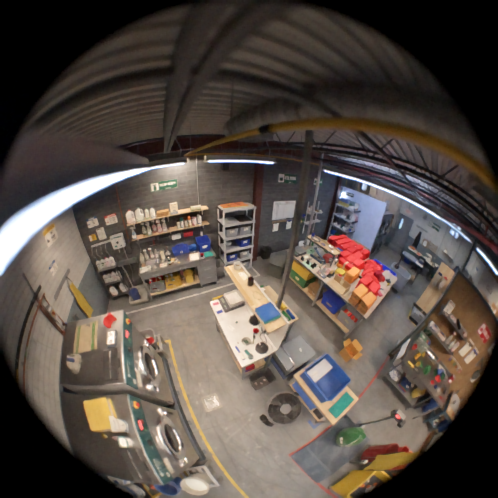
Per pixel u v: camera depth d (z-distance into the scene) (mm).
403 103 171
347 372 2170
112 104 506
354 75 285
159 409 1028
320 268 3307
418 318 2590
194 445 1063
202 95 829
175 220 3452
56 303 1172
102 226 2572
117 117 743
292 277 4138
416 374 1077
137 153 2189
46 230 1094
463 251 2322
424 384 832
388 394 1484
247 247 4296
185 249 3639
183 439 981
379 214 4383
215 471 761
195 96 291
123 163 349
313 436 1265
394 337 2569
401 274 3542
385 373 1722
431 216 3893
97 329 1114
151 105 780
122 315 1347
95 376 710
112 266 2950
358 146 1887
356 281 3036
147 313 3178
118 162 300
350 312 2947
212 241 4235
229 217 4069
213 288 4047
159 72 136
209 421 1553
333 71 340
